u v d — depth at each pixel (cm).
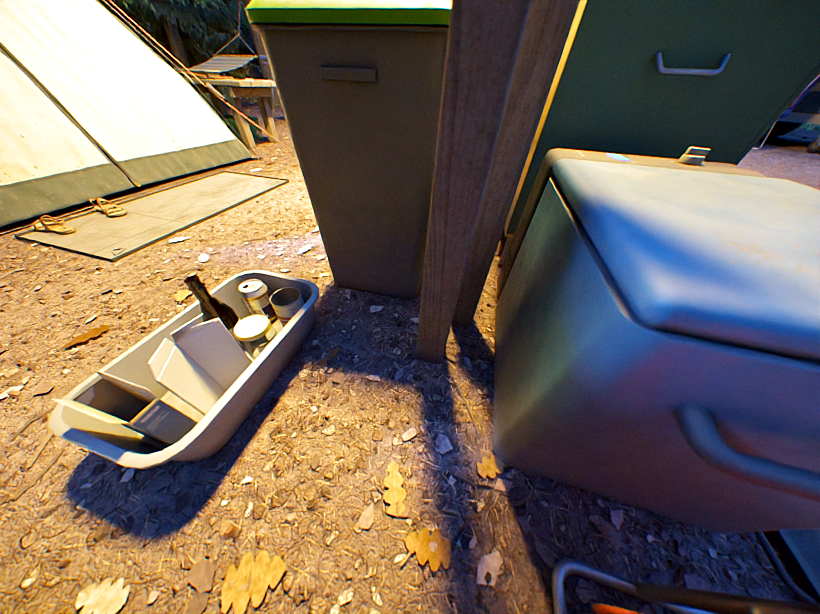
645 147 57.6
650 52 48.3
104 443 33.4
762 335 15.0
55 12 111.0
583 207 29.6
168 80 145.0
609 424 25.7
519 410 35.3
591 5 46.6
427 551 35.1
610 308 20.4
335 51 38.6
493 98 24.4
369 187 52.9
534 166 66.1
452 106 25.7
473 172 29.3
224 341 45.5
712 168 43.5
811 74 45.0
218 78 206.7
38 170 103.5
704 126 52.8
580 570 33.4
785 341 14.9
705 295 15.5
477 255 52.5
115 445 33.7
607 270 23.4
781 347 15.3
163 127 142.2
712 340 17.1
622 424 25.1
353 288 77.7
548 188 45.7
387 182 51.2
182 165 148.4
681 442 24.3
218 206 122.6
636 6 45.3
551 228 39.1
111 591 31.4
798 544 36.0
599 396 23.2
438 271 40.5
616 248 21.6
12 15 101.7
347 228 62.0
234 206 123.7
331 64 39.9
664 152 57.2
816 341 14.4
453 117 26.3
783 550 36.2
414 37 35.4
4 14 100.5
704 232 22.5
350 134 46.5
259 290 59.3
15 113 99.5
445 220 34.3
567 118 58.0
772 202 29.7
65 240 93.6
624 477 32.8
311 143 49.5
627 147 58.4
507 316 54.9
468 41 22.3
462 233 34.9
